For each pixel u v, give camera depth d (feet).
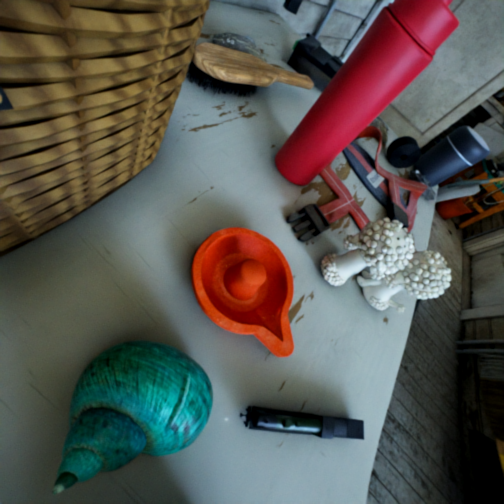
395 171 1.430
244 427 0.484
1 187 0.304
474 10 4.934
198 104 0.849
